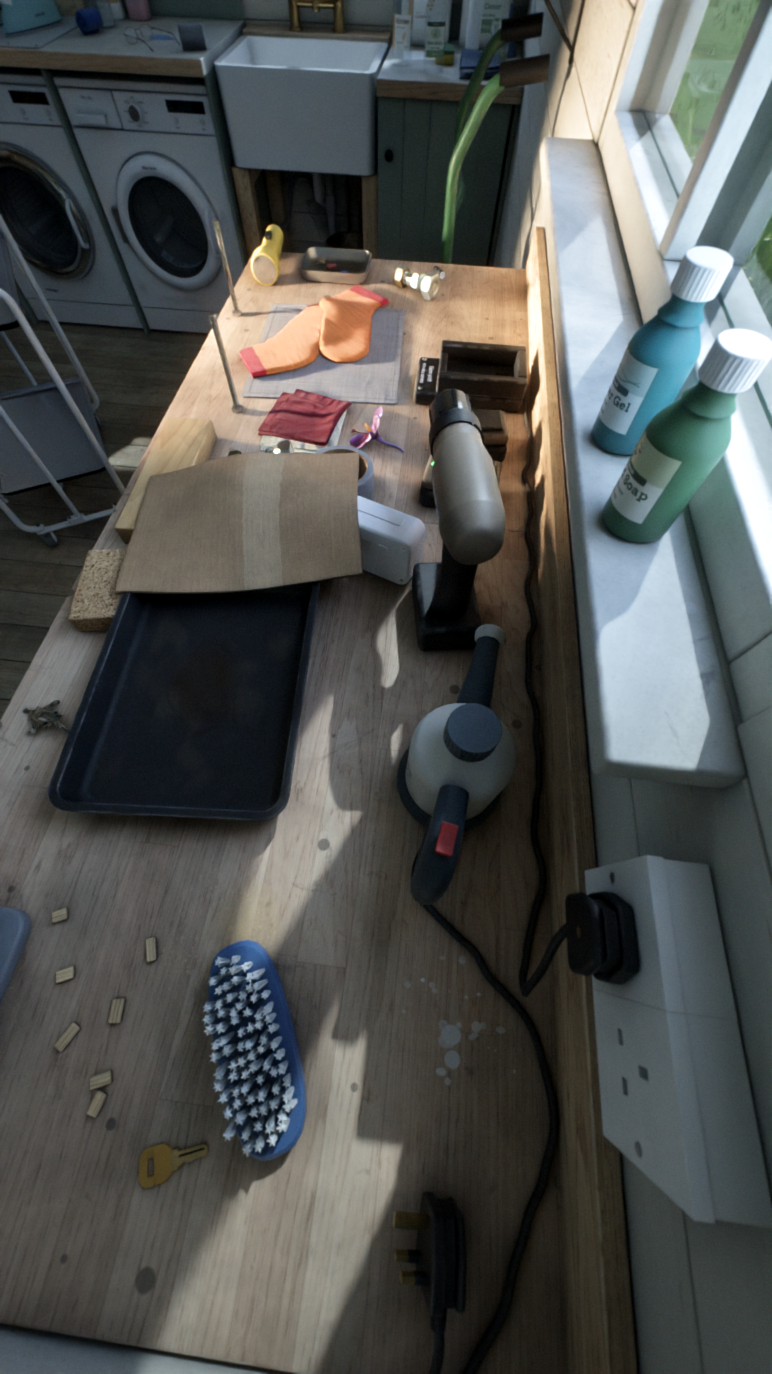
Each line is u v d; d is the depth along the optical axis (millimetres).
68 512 1900
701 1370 223
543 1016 397
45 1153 354
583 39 791
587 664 280
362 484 626
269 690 532
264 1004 378
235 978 368
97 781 481
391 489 689
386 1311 319
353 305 900
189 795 476
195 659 549
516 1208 343
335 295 945
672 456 253
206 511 588
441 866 332
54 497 1938
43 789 480
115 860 449
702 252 260
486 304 937
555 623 515
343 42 1860
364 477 630
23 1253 330
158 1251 331
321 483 575
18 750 498
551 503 587
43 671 542
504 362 793
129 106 1785
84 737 480
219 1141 358
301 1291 323
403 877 446
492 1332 311
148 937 420
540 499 646
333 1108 368
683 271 262
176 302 2377
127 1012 394
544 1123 365
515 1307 321
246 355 825
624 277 475
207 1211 340
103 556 585
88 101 1799
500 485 696
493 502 383
